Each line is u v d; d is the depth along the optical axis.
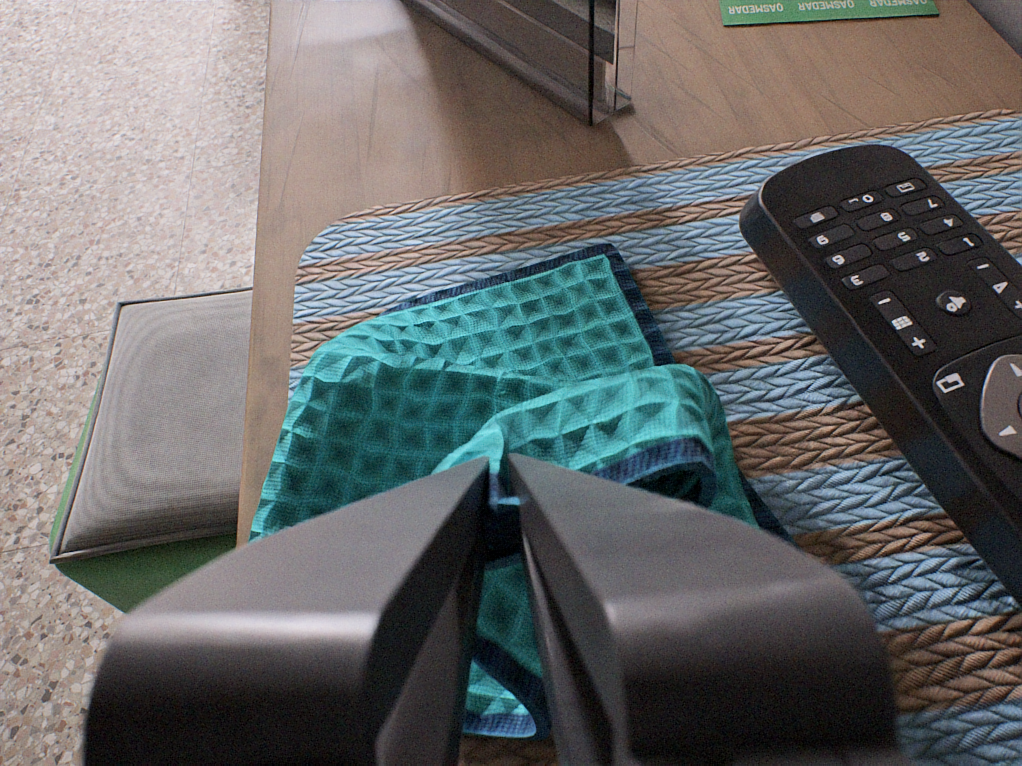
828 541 0.161
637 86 0.261
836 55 0.261
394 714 0.082
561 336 0.194
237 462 0.564
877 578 0.155
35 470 1.077
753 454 0.174
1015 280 0.169
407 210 0.231
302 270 0.221
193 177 1.415
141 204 1.385
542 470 0.103
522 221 0.224
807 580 0.051
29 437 1.111
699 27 0.278
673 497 0.133
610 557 0.060
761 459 0.173
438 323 0.198
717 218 0.217
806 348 0.189
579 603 0.060
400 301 0.210
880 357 0.162
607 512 0.075
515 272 0.209
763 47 0.267
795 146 0.231
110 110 1.564
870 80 0.252
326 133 0.263
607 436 0.128
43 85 1.641
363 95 0.273
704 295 0.202
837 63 0.258
